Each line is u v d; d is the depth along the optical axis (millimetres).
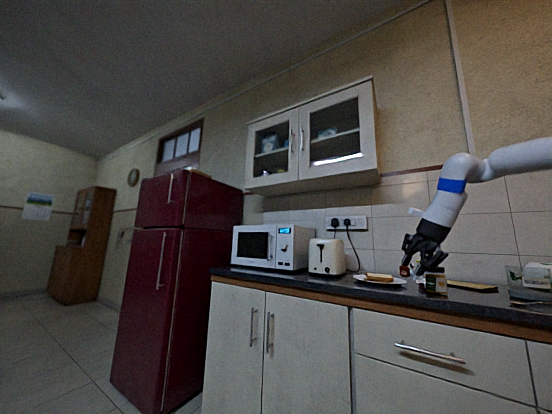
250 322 976
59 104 2569
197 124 2500
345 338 745
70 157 3884
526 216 898
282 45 1712
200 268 1359
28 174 3419
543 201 879
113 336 2031
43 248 3511
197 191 1378
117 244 3103
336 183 1272
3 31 1670
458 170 519
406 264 645
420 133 1180
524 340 530
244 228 1281
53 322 2316
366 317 721
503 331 543
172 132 2764
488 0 1114
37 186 3497
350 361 742
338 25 1542
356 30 1521
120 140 3460
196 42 1710
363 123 1084
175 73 2034
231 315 1045
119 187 3441
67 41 1738
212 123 2309
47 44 1771
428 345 620
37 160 3517
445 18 1213
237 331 1008
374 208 1237
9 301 3000
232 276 1057
